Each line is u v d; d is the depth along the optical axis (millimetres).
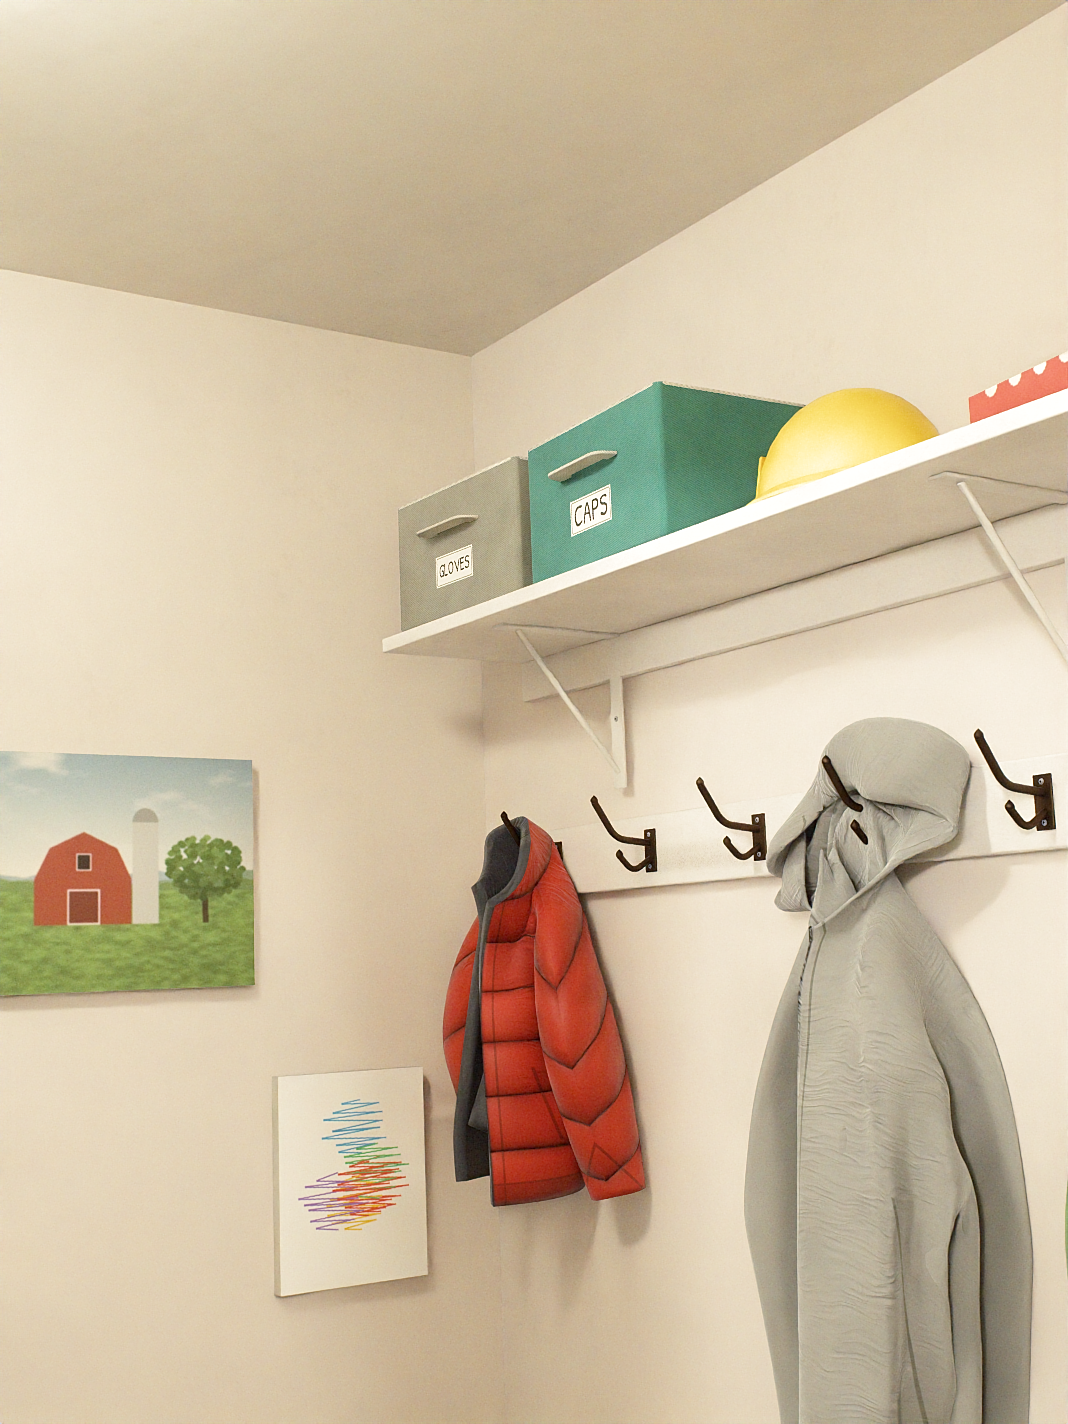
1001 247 1774
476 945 2345
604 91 1862
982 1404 1704
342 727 2445
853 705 1922
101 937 2192
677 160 2029
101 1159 2173
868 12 1724
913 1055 1683
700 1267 2094
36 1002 2156
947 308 1833
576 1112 2144
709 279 2174
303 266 2294
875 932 1743
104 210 2105
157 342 2373
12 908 2136
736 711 2089
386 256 2271
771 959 2014
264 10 1681
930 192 1862
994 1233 1707
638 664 2229
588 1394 2272
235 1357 2231
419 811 2494
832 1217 1695
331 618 2460
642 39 1759
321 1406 2286
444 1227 2422
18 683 2201
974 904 1761
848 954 1773
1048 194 1726
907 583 1837
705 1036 2108
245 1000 2308
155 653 2307
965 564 1770
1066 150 1710
